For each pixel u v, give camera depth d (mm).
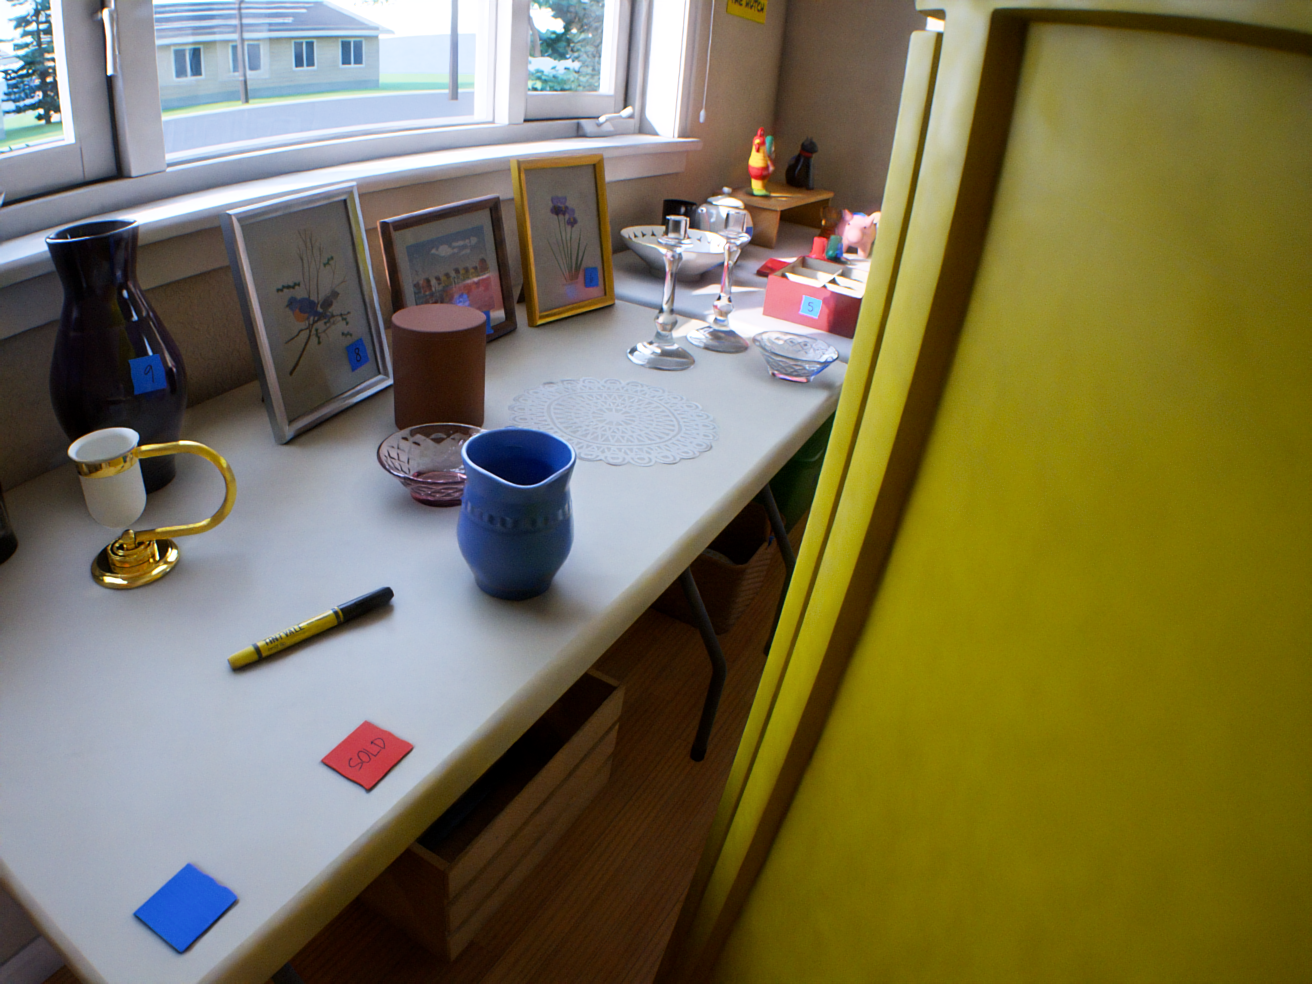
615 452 856
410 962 1158
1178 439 171
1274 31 101
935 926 284
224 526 722
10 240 750
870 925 348
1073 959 193
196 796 478
